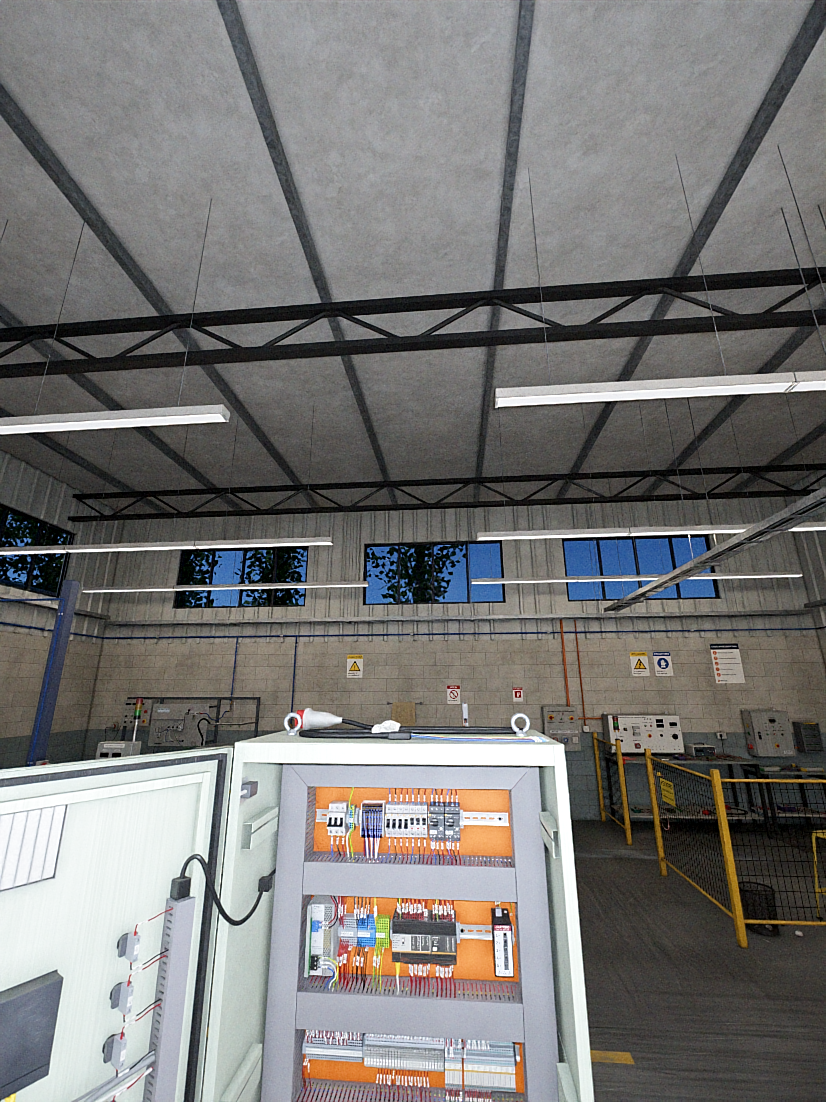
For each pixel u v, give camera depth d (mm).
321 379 5033
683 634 7401
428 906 1398
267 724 7600
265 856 1332
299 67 2498
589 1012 2755
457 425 5918
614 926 3761
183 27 2341
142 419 2677
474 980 1333
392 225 3361
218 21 2321
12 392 5226
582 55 2452
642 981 3046
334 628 7943
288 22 2327
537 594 7768
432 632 7768
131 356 3934
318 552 8352
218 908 1030
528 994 1234
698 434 6135
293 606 8167
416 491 7885
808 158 2930
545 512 8148
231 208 3236
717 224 3353
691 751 6733
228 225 3355
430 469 7098
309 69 2506
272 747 1165
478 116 2717
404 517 8391
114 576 8581
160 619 8252
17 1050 740
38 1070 756
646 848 5604
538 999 1229
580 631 7520
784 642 7242
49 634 7168
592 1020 2688
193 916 982
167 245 3504
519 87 2503
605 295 3764
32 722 6833
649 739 6764
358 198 3174
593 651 7461
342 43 2405
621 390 2440
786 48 2420
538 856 1321
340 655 7806
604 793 6890
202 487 7704
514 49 2429
